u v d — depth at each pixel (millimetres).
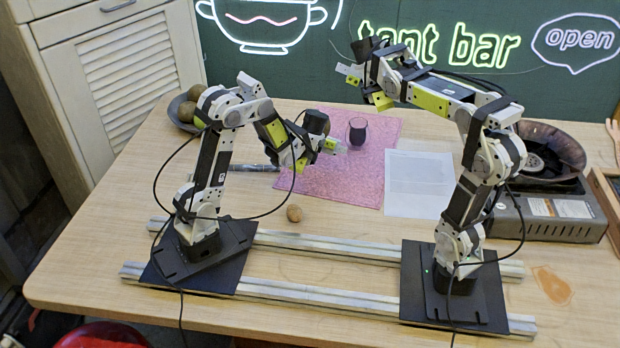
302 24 2265
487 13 2099
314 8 2195
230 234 1176
